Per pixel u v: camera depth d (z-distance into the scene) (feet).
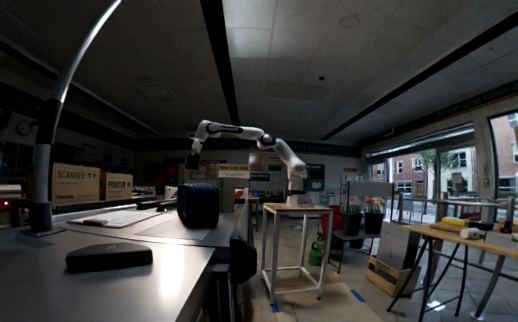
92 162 11.649
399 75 6.606
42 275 0.409
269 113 13.686
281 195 18.395
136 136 17.778
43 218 0.847
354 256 6.824
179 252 1.008
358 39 4.862
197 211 1.719
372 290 4.041
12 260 0.394
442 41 3.503
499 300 1.916
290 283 4.801
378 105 8.857
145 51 5.488
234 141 18.678
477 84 4.956
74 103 8.477
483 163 6.224
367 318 2.880
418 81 5.635
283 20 4.380
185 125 16.368
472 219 3.924
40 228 0.817
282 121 15.410
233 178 2.953
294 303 3.738
